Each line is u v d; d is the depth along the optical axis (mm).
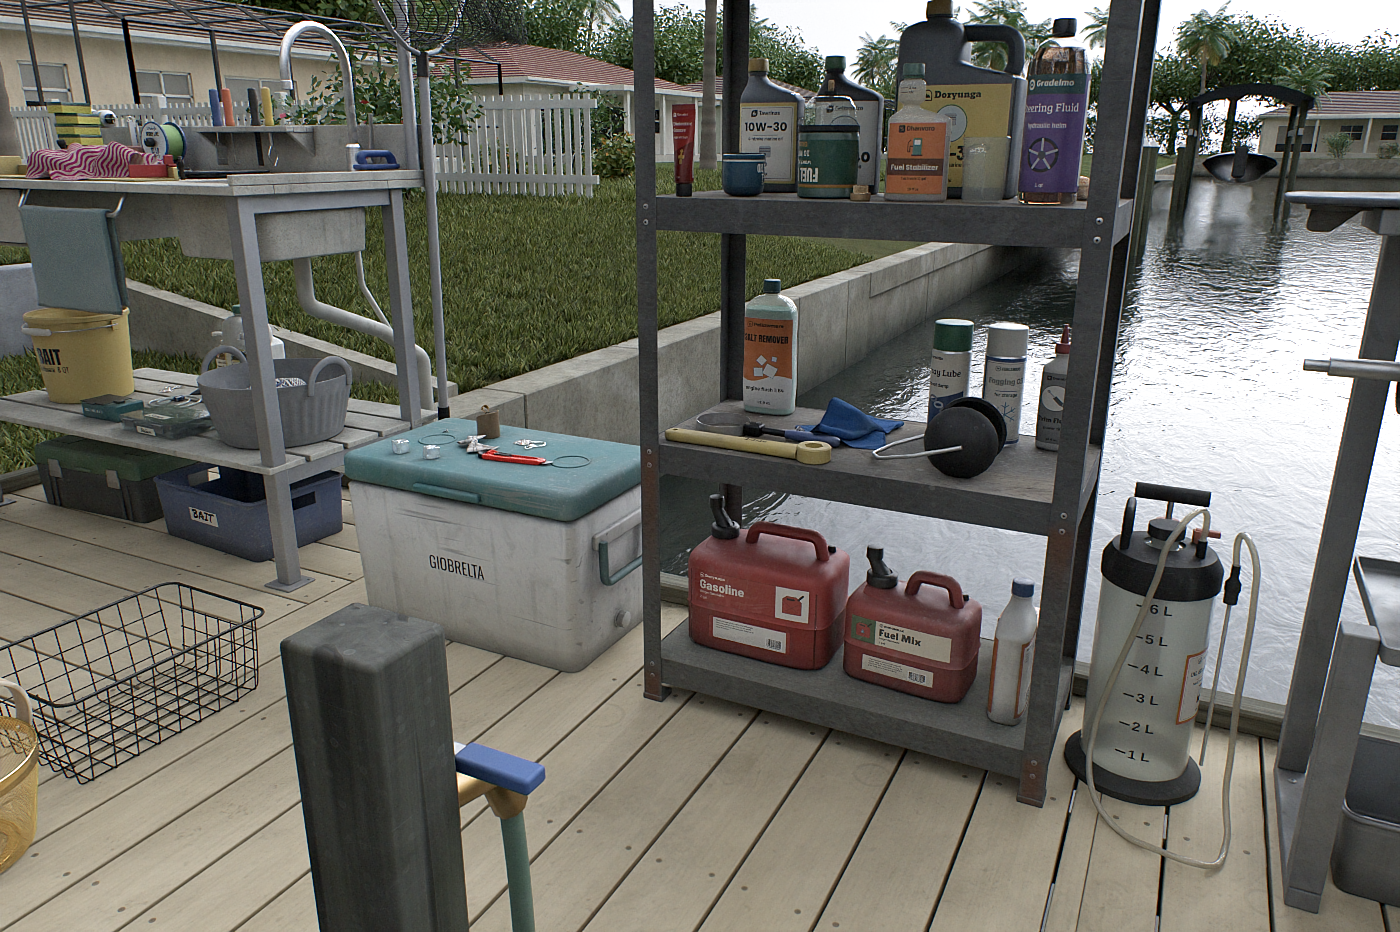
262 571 2377
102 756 1657
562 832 1476
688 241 9426
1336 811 1275
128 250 6049
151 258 5856
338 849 567
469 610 1989
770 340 1814
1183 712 1519
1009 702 1574
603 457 2004
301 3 40814
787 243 10104
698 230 1534
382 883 557
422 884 573
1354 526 1444
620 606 2025
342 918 584
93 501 2730
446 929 600
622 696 1841
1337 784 1266
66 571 2383
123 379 2802
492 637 1983
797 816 1512
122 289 2231
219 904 1335
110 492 2686
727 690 1748
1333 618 1489
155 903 1341
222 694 1844
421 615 2060
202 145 2807
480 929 1293
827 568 1729
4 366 4991
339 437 2427
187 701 1821
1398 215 1132
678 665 1782
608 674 1917
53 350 2677
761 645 1767
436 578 2005
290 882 1376
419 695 548
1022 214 1315
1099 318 1305
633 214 10396
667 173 20705
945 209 1358
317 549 2507
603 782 1592
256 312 2104
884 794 1590
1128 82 1217
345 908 580
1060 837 1469
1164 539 1491
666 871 1397
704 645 1832
